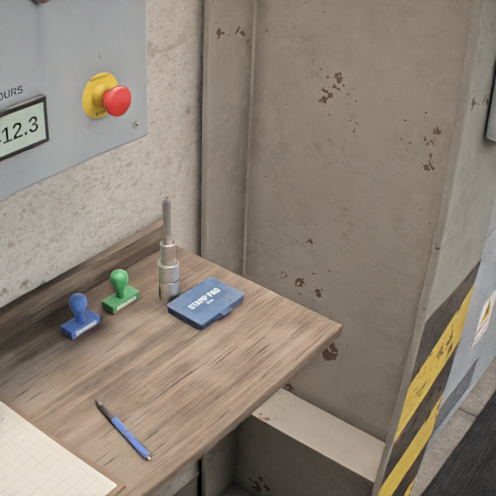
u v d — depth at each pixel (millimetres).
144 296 1205
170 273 1151
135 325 1138
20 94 757
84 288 1199
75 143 857
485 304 1853
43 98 775
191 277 1257
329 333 1138
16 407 965
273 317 1169
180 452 914
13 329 1095
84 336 1108
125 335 1115
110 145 908
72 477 858
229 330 1137
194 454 917
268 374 1052
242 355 1086
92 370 1042
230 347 1101
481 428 2214
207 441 935
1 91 734
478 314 1825
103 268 1220
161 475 879
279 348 1103
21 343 1085
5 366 1037
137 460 898
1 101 739
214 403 996
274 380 1041
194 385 1026
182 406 988
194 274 1265
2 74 726
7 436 909
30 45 740
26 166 807
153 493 870
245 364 1069
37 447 897
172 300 1182
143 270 1270
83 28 791
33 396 987
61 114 819
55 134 824
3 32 703
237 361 1074
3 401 967
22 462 872
